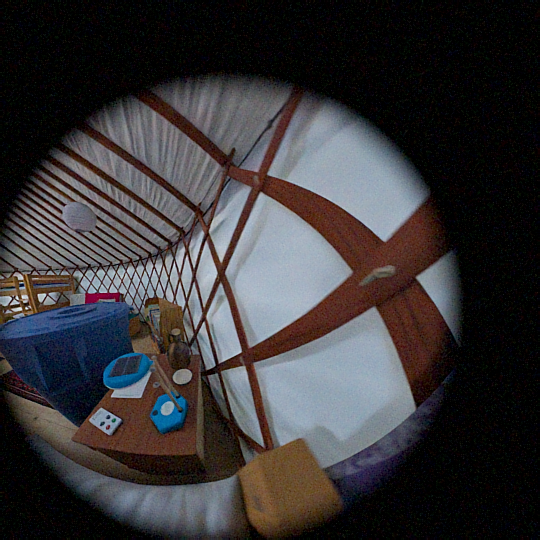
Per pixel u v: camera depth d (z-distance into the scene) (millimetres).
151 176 382
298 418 167
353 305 79
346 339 112
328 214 92
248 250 322
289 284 204
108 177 384
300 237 166
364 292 69
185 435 193
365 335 90
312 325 124
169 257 1332
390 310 54
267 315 272
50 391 155
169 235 1066
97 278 2027
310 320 126
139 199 584
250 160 226
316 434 124
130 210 743
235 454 418
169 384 233
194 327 893
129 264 1981
